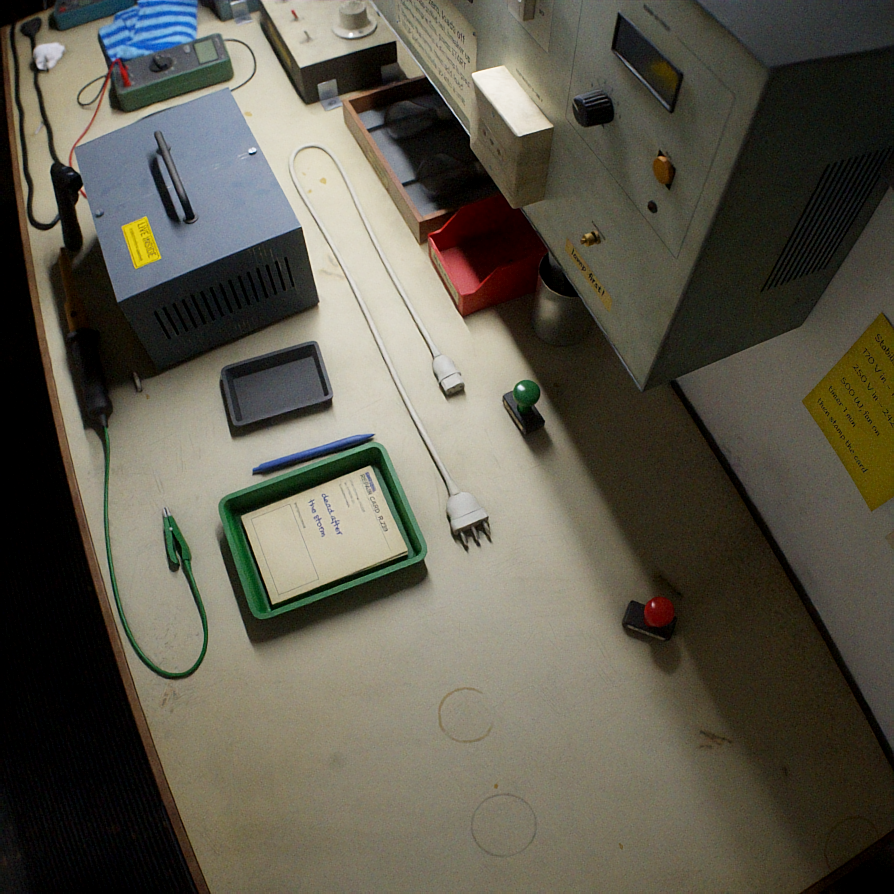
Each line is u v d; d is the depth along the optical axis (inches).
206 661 30.27
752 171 15.59
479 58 25.01
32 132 43.58
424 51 29.54
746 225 17.58
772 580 31.73
